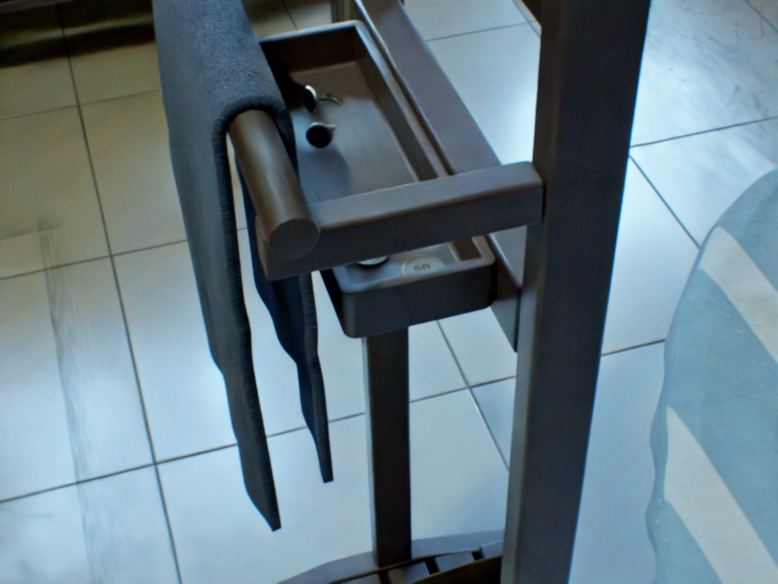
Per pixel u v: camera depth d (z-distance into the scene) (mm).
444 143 716
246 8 2278
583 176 553
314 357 669
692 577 313
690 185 1865
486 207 550
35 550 1405
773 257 400
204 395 1574
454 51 2155
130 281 1737
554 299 601
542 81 530
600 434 1512
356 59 842
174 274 1745
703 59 2118
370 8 830
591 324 622
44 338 1657
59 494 1463
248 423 697
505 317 659
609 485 1455
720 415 351
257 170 523
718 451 342
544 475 697
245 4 2289
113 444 1518
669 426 353
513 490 719
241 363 656
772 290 388
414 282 640
